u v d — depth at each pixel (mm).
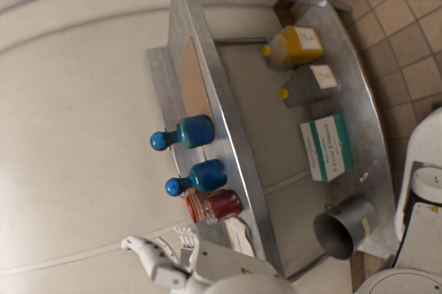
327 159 703
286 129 925
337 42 652
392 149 743
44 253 555
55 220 591
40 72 627
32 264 529
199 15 409
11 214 531
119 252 649
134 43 762
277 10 1024
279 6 1013
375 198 673
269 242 389
